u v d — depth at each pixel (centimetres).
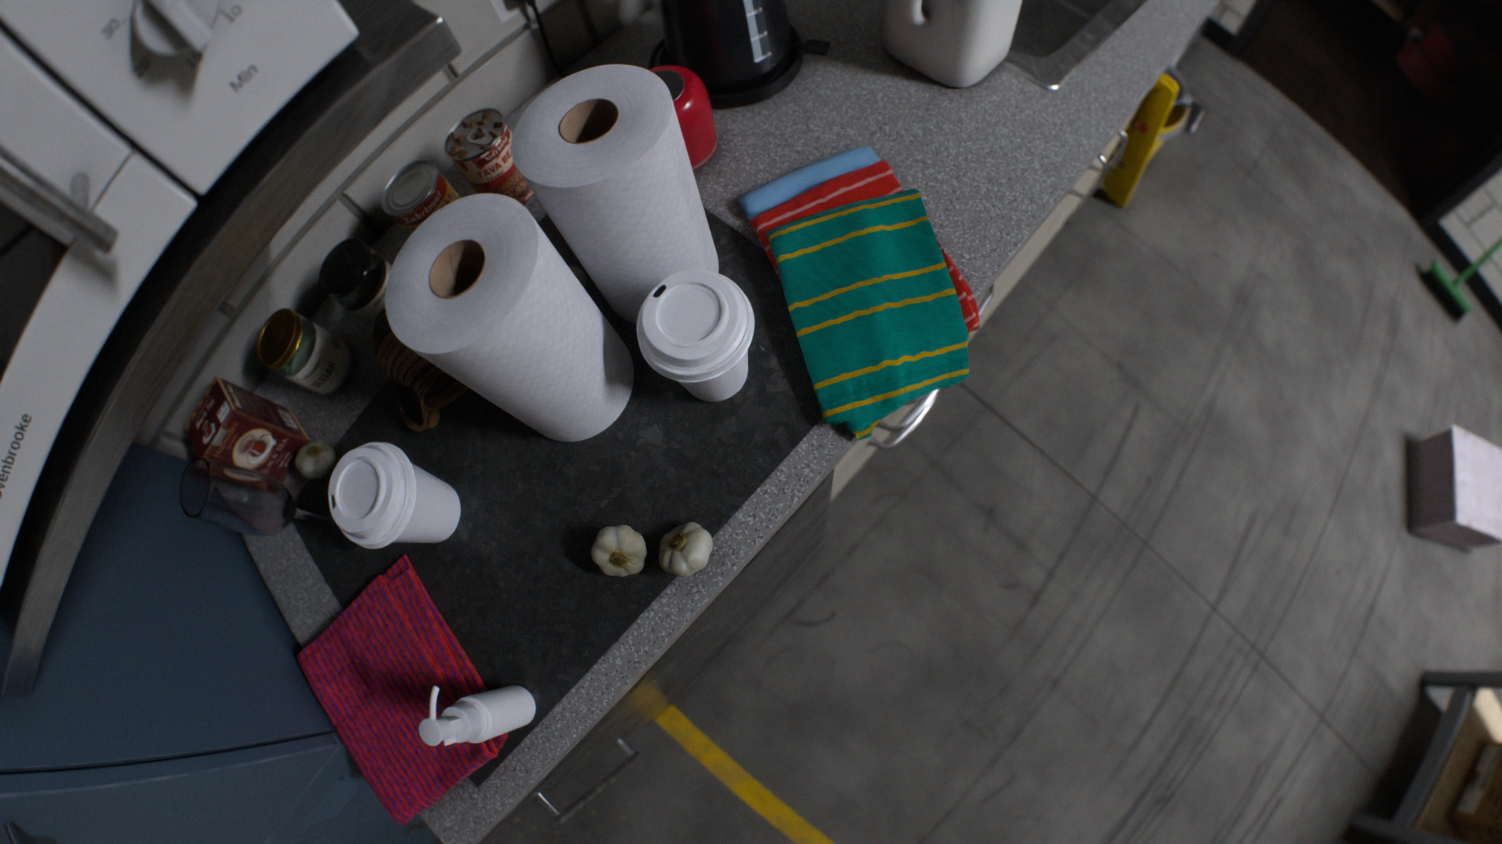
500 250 36.9
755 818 125.2
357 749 47.8
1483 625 114.6
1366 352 146.2
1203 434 143.5
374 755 47.7
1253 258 157.4
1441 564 123.9
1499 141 104.3
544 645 52.0
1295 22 193.9
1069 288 157.2
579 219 41.8
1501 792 65.4
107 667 26.8
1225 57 184.1
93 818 18.6
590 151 38.7
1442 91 167.6
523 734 49.6
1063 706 127.8
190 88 15.3
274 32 17.2
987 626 134.8
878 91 67.4
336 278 52.3
